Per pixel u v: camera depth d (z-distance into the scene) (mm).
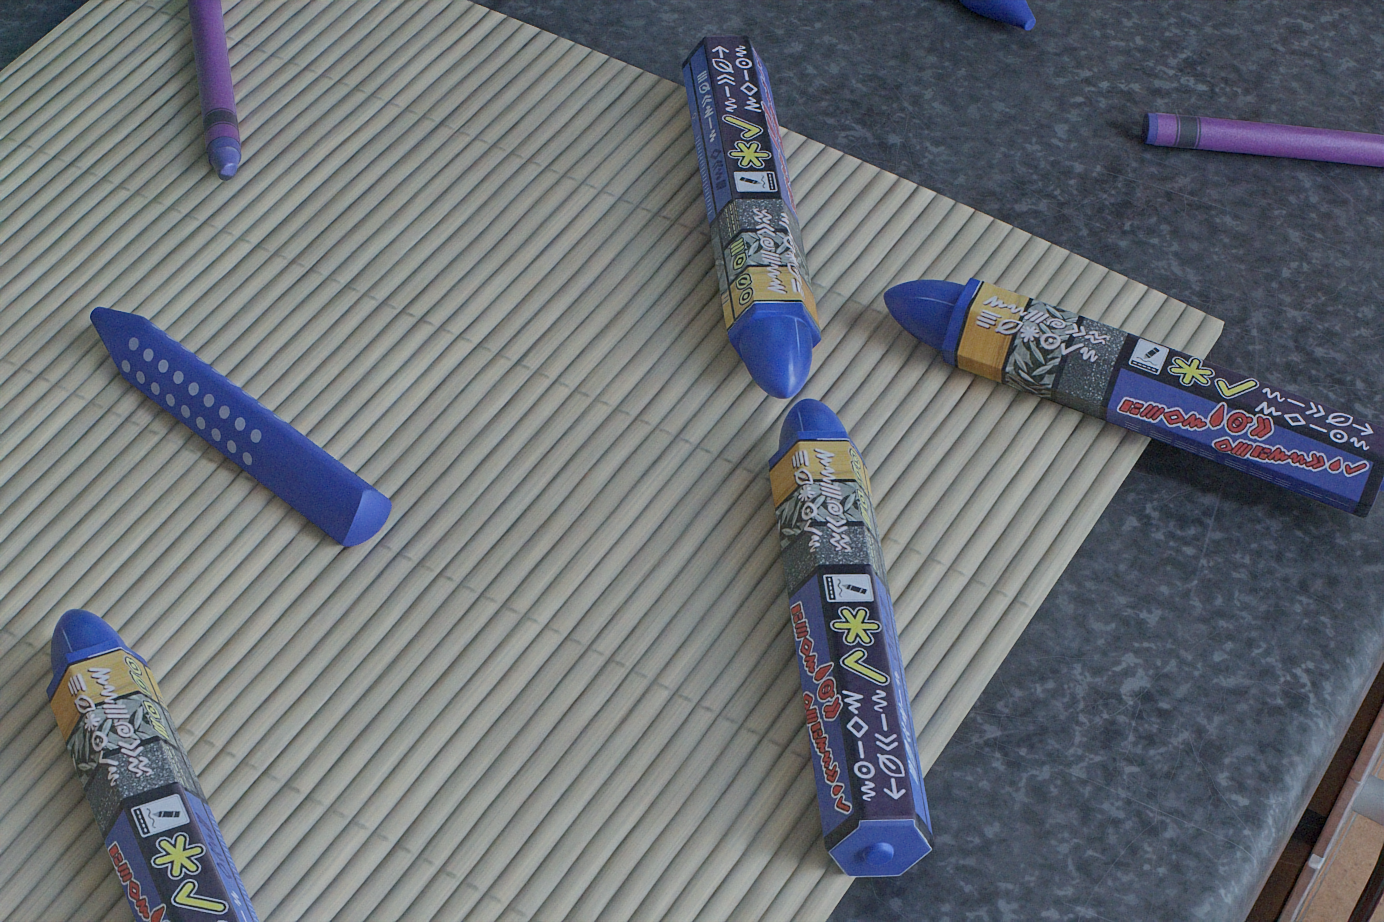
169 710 495
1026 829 488
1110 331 533
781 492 513
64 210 576
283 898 471
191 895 448
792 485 510
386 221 575
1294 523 535
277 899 471
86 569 515
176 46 611
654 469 532
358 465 531
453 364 549
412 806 483
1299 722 504
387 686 499
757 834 481
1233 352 564
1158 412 529
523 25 618
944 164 598
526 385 545
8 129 593
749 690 500
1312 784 504
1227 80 622
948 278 568
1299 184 599
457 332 554
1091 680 509
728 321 543
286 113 597
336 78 604
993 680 508
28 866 474
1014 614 512
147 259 567
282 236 571
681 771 488
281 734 492
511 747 491
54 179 582
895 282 567
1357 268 582
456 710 496
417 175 584
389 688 498
